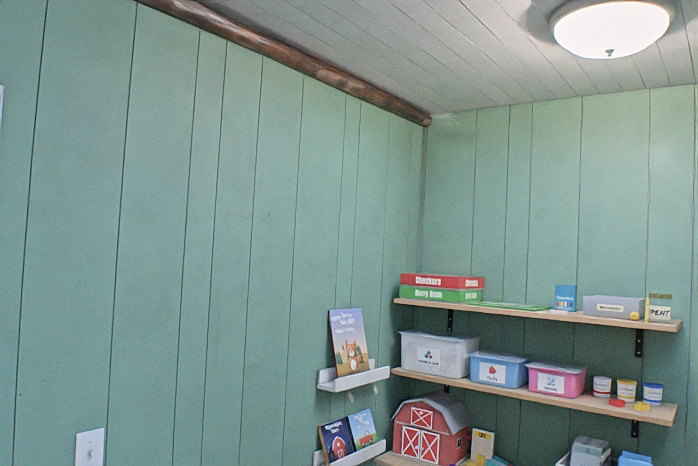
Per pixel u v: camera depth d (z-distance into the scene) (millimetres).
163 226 1418
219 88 1561
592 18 1342
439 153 2505
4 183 1100
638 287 1973
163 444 1426
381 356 2298
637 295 1973
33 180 1148
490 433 2130
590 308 1882
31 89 1139
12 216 1114
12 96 1107
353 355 2044
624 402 1808
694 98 1900
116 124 1303
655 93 1977
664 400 1895
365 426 2142
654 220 1955
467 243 2393
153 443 1401
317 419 1955
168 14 1411
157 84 1394
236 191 1623
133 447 1353
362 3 1458
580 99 2141
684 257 1889
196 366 1512
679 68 1766
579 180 2125
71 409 1222
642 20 1315
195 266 1505
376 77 2062
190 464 1498
